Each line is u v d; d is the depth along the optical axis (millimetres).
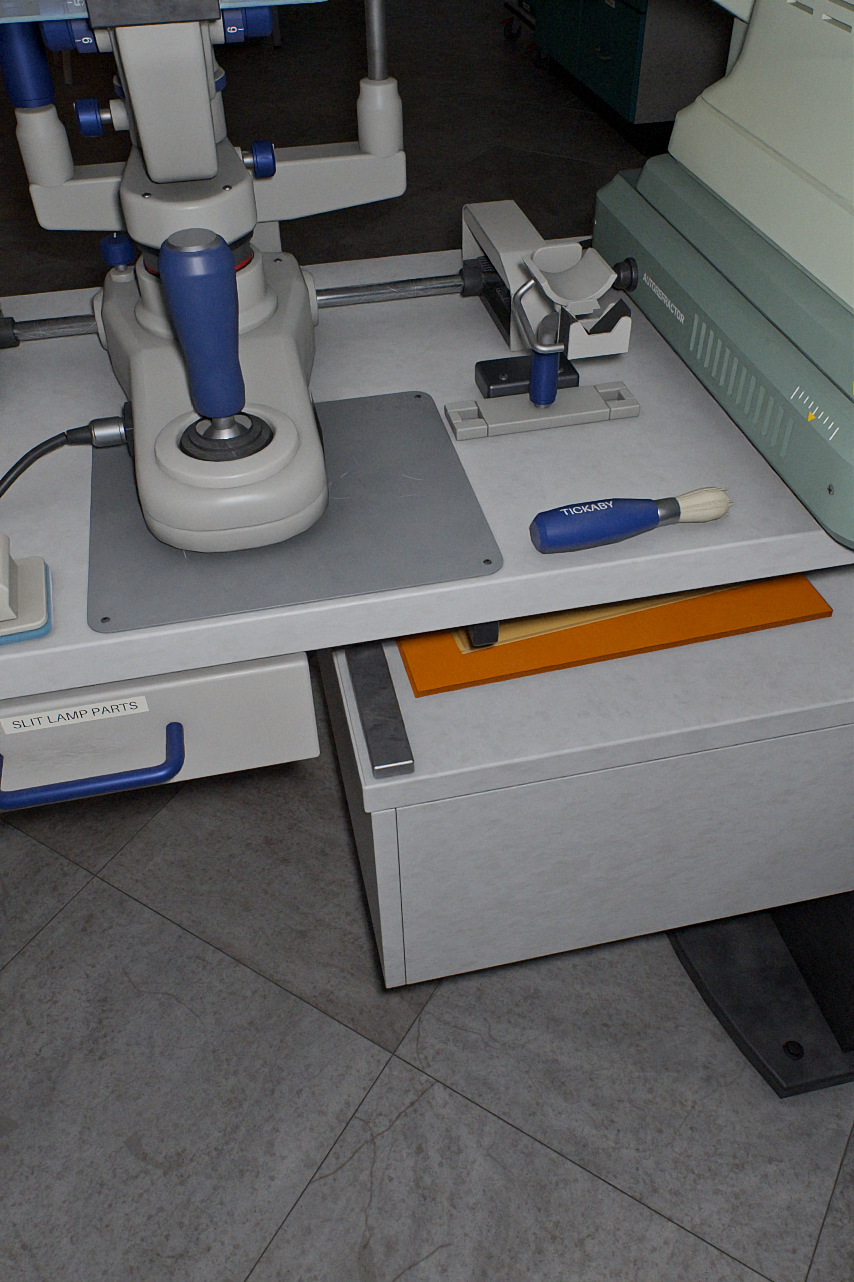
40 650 490
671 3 2978
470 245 783
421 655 706
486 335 717
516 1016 1175
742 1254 995
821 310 522
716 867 782
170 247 463
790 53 575
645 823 721
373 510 565
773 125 581
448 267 801
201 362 496
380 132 741
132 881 1315
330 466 598
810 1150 1064
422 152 3322
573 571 529
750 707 674
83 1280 987
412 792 642
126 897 1298
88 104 606
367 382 672
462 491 577
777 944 1205
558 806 685
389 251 2752
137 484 538
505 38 4354
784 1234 1007
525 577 525
